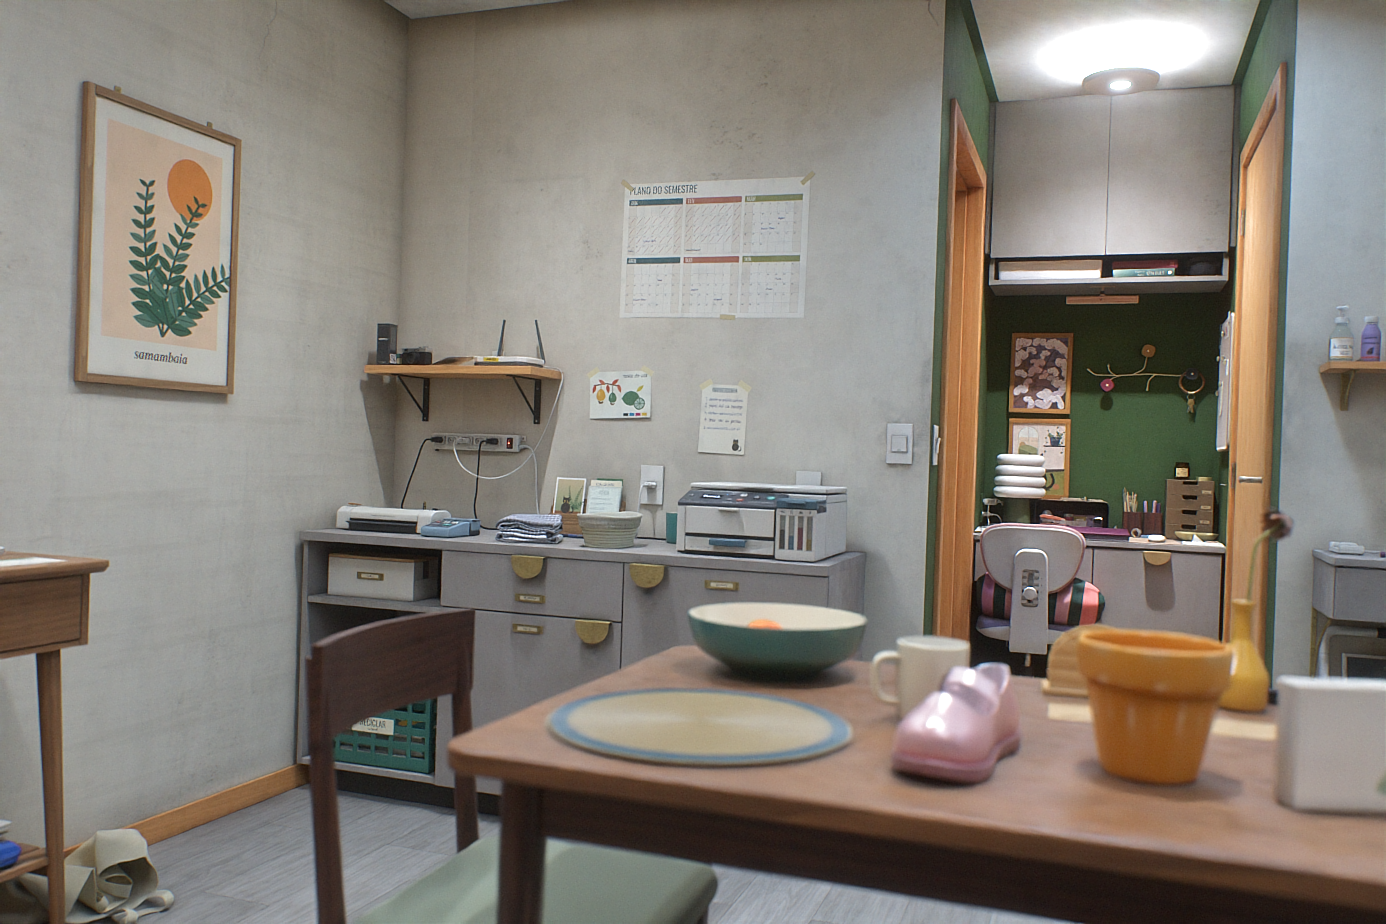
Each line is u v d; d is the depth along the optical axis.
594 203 3.608
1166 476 4.540
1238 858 0.879
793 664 1.463
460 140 3.777
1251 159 3.815
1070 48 3.869
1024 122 4.418
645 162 3.548
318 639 3.455
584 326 3.617
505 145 3.719
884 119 3.291
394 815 3.199
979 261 4.253
